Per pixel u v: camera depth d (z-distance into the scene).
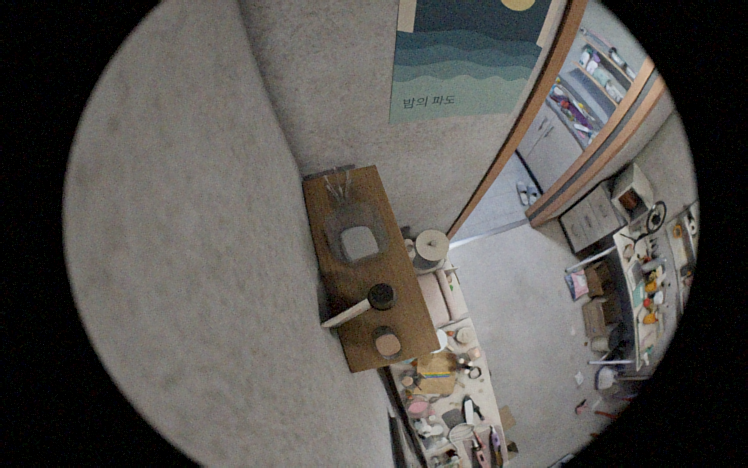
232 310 0.106
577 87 1.551
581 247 1.741
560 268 1.849
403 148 0.552
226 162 0.146
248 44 0.218
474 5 0.238
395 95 0.400
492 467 0.618
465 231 1.999
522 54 0.339
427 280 0.790
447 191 0.823
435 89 0.405
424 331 0.384
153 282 0.055
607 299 1.388
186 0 0.058
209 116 0.123
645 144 0.995
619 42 0.738
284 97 0.339
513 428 1.238
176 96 0.081
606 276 1.608
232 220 0.140
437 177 0.717
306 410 0.130
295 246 0.300
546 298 1.744
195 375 0.055
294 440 0.088
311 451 0.094
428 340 0.377
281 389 0.115
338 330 0.384
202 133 0.113
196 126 0.106
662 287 0.943
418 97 0.417
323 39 0.265
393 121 0.462
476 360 0.946
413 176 0.677
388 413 0.633
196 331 0.070
